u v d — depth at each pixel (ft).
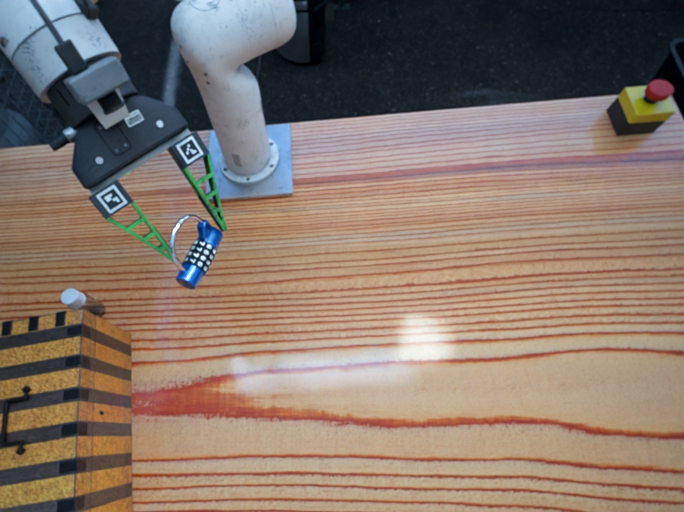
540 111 2.565
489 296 2.165
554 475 1.840
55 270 2.470
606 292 2.116
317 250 2.356
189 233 2.477
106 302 2.360
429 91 6.396
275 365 2.137
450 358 2.067
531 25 6.703
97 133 1.021
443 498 1.847
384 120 2.652
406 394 2.024
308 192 2.505
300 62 6.744
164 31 7.476
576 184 2.357
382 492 1.879
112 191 1.084
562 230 2.262
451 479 1.872
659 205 2.263
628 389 1.940
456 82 6.412
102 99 0.865
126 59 7.298
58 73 0.917
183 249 2.440
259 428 2.030
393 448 1.941
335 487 1.904
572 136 2.477
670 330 2.019
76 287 2.414
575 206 2.307
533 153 2.458
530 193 2.363
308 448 1.976
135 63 7.239
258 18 1.666
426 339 2.113
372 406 2.018
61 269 2.468
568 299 2.121
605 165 2.384
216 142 2.664
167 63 7.164
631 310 2.071
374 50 6.822
